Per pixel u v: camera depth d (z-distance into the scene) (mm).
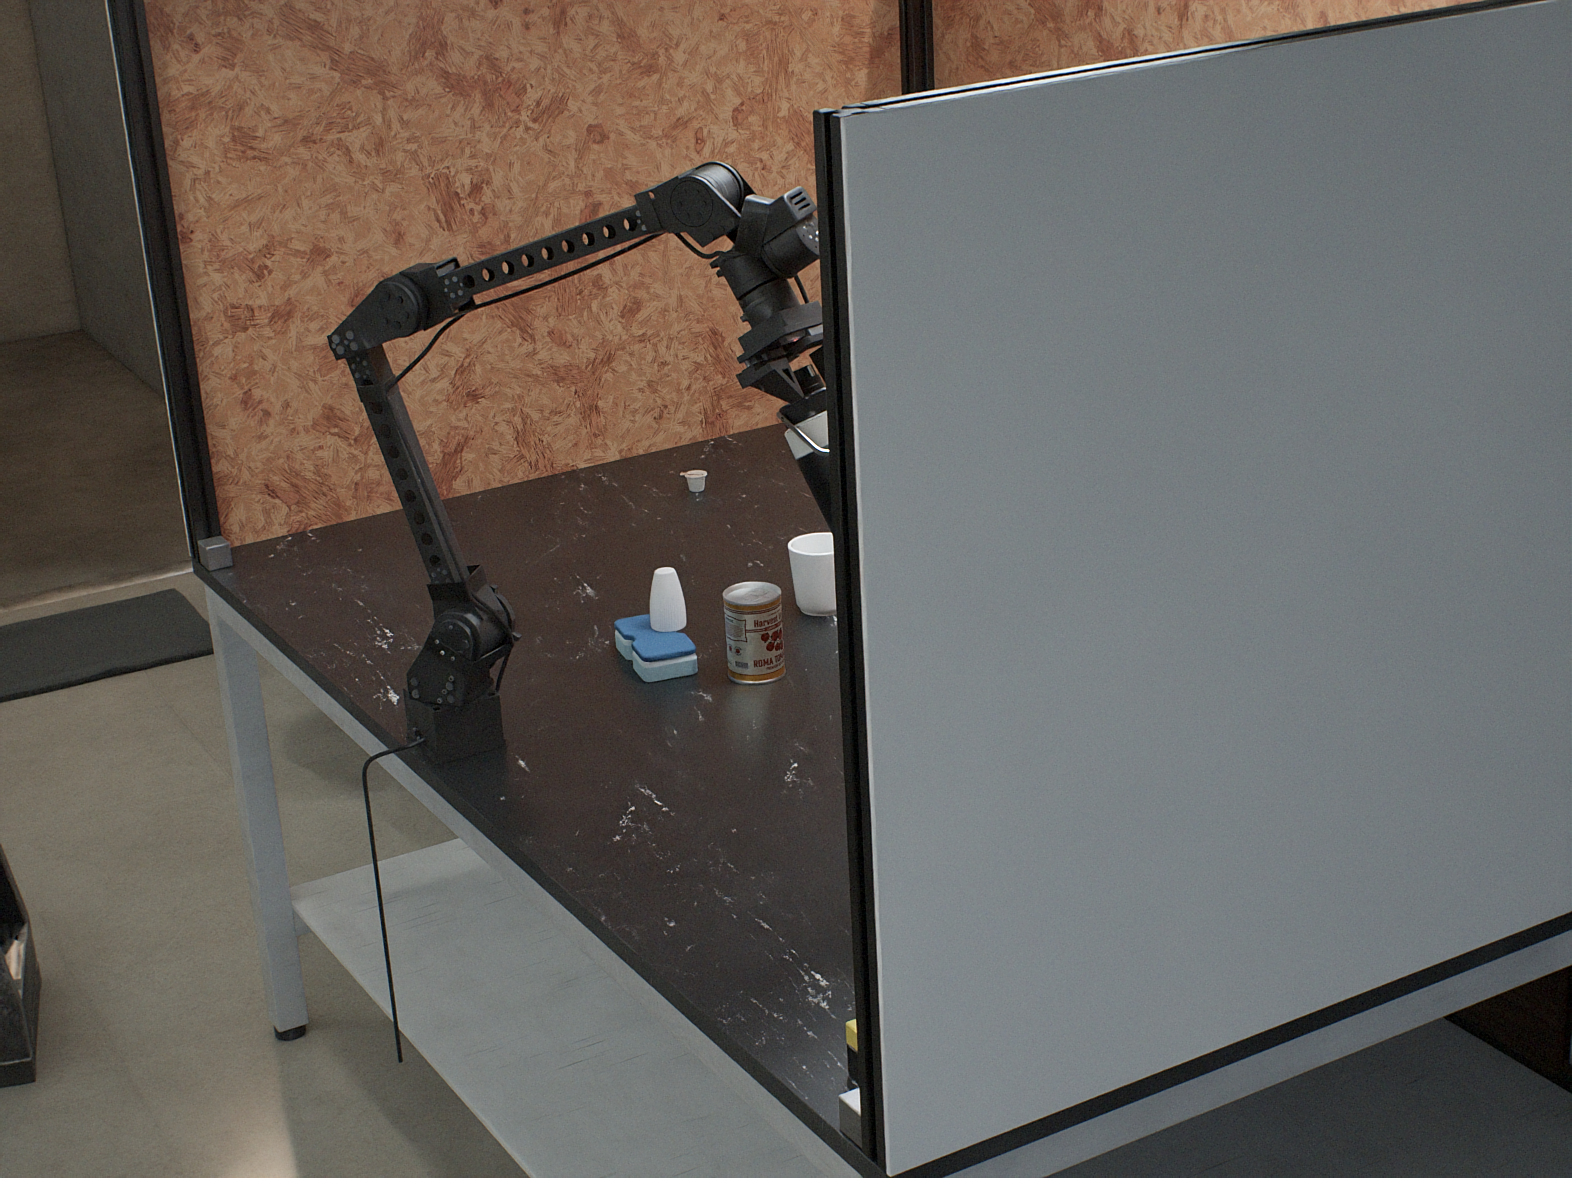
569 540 3648
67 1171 3638
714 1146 3185
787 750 2934
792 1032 2351
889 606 1940
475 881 3897
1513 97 2106
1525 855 2417
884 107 1818
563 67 3735
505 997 3561
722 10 3838
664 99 3835
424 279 2763
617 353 3928
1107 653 2068
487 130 3705
